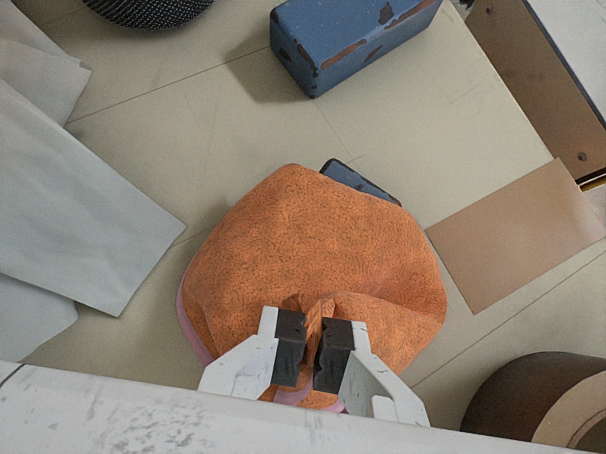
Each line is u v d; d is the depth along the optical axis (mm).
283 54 204
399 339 154
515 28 305
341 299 141
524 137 220
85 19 212
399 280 177
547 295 203
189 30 216
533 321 199
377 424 85
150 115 204
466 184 211
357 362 115
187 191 198
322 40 187
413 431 85
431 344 193
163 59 211
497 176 214
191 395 83
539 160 218
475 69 226
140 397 79
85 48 209
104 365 179
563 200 214
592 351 199
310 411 85
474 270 202
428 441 82
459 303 198
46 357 177
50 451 67
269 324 121
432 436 84
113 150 199
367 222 161
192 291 174
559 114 302
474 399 186
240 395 94
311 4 191
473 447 83
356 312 140
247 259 157
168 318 185
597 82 281
